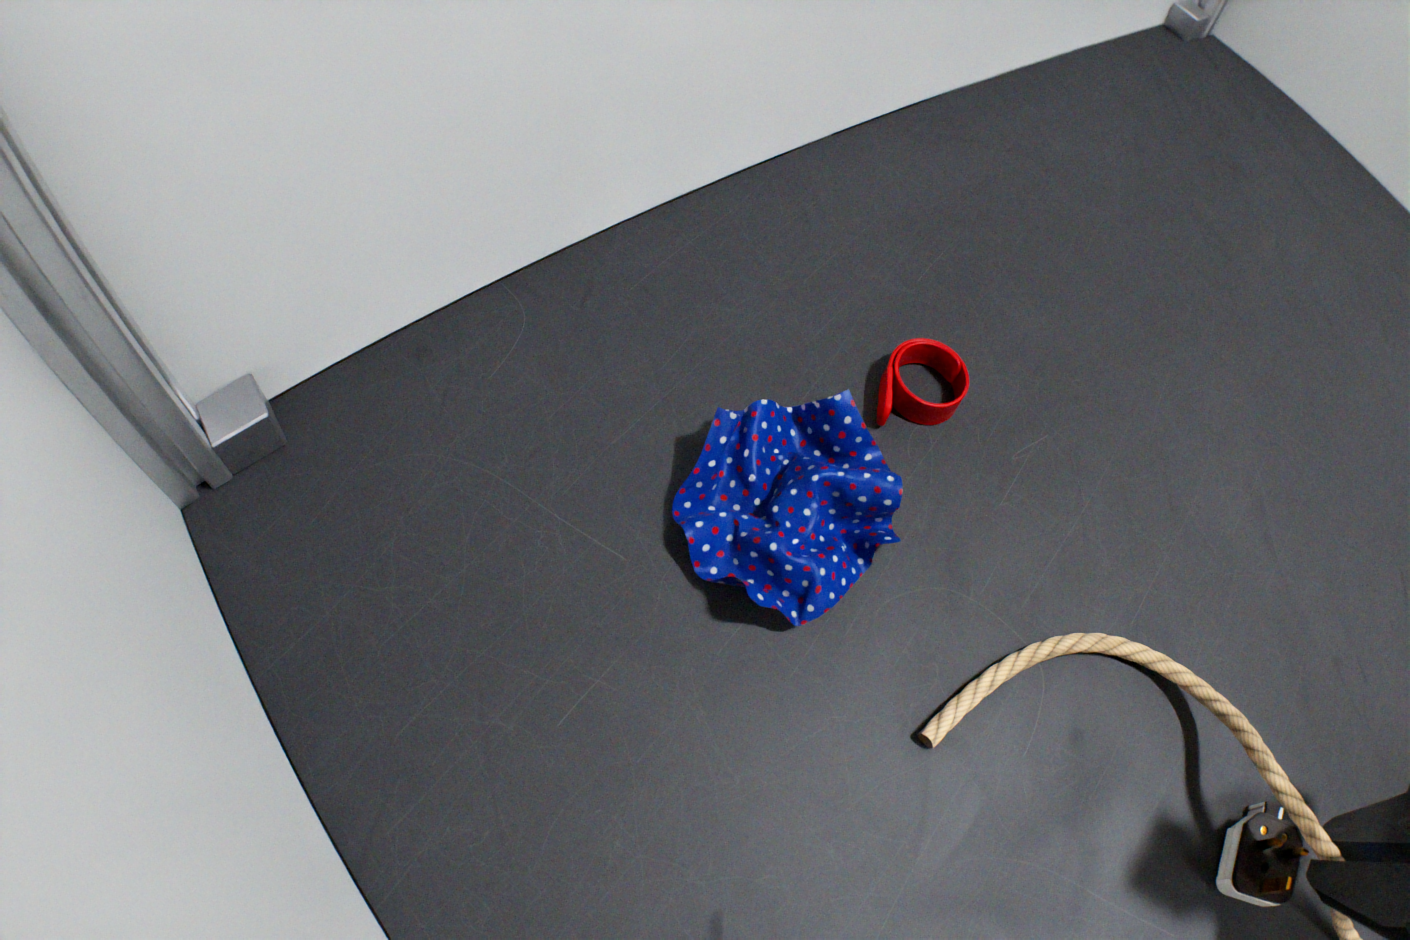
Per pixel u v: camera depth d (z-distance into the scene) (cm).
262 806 31.3
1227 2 77.7
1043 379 54.3
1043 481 50.6
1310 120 77.2
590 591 45.1
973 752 42.5
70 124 27.2
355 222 42.8
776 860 39.3
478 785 39.9
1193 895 39.0
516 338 52.3
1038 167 64.9
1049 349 55.6
